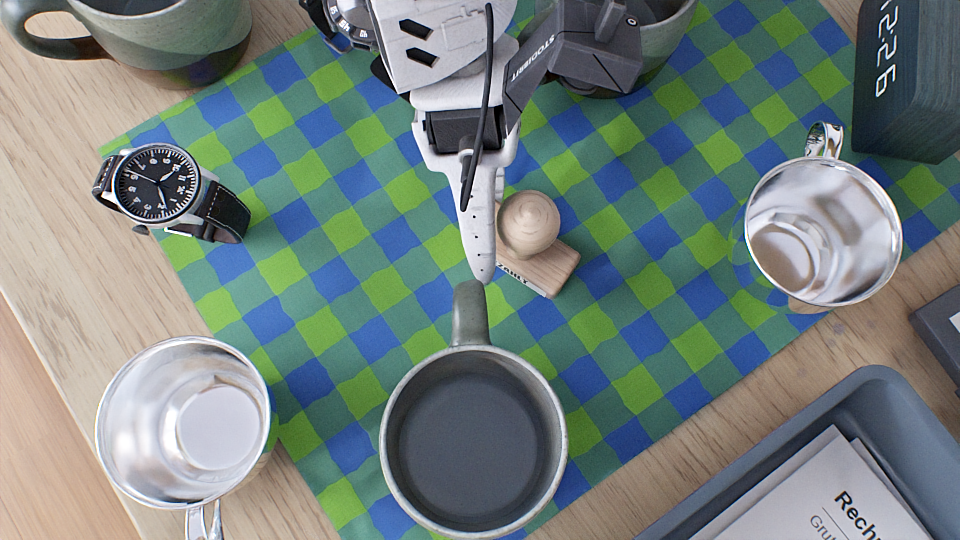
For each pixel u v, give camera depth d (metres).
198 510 0.383
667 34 0.443
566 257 0.463
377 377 0.463
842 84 0.518
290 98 0.505
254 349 0.465
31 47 0.452
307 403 0.458
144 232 0.421
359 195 0.490
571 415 0.460
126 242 0.480
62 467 1.271
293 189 0.490
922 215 0.496
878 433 0.447
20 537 1.244
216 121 0.500
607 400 0.463
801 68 0.520
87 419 0.454
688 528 0.445
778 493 0.445
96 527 1.250
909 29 0.456
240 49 0.498
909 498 0.450
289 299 0.473
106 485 1.266
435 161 0.402
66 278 0.474
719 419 0.463
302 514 0.444
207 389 0.454
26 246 0.478
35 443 1.279
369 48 0.444
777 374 0.470
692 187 0.497
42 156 0.493
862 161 0.505
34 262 0.476
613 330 0.473
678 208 0.494
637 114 0.509
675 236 0.489
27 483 1.264
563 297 0.478
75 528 1.249
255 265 0.478
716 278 0.483
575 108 0.509
